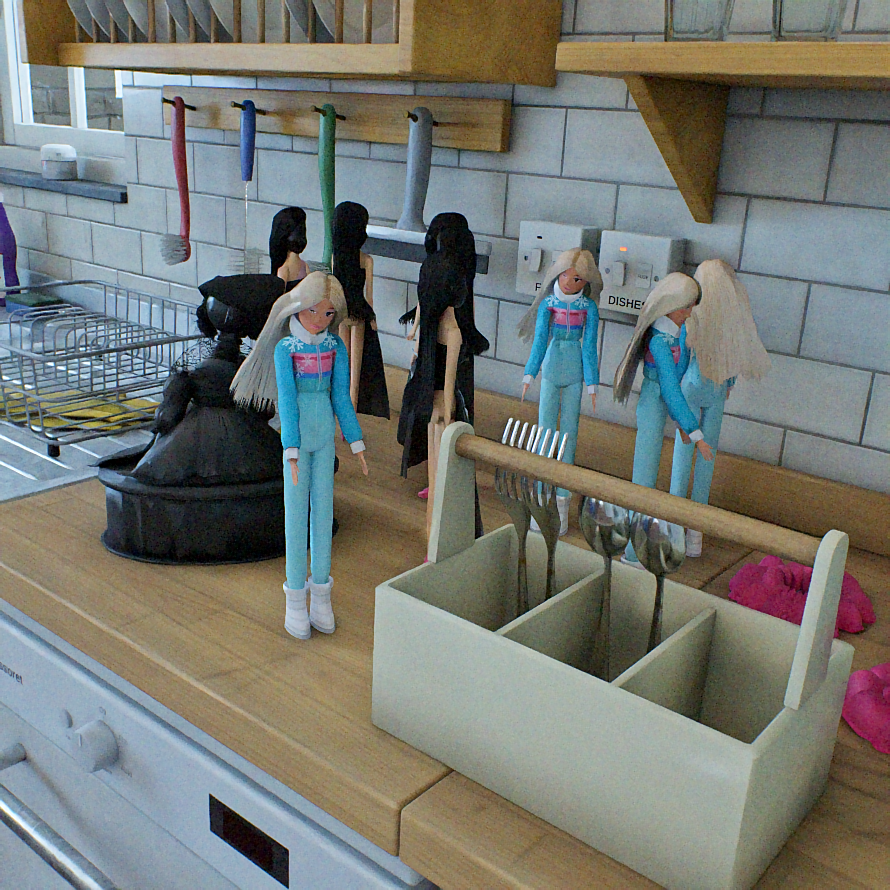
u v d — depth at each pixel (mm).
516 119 1163
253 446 899
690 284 776
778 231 996
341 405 734
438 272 776
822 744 589
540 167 1156
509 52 1038
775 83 873
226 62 1158
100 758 811
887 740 667
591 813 561
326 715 677
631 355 783
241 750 687
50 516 969
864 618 843
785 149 974
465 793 607
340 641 771
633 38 1049
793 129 965
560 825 578
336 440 1235
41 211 1873
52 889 988
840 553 513
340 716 677
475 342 1014
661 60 806
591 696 542
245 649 753
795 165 971
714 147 996
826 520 1009
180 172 1495
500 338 1248
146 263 1695
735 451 1078
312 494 756
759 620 625
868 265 948
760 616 625
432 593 677
